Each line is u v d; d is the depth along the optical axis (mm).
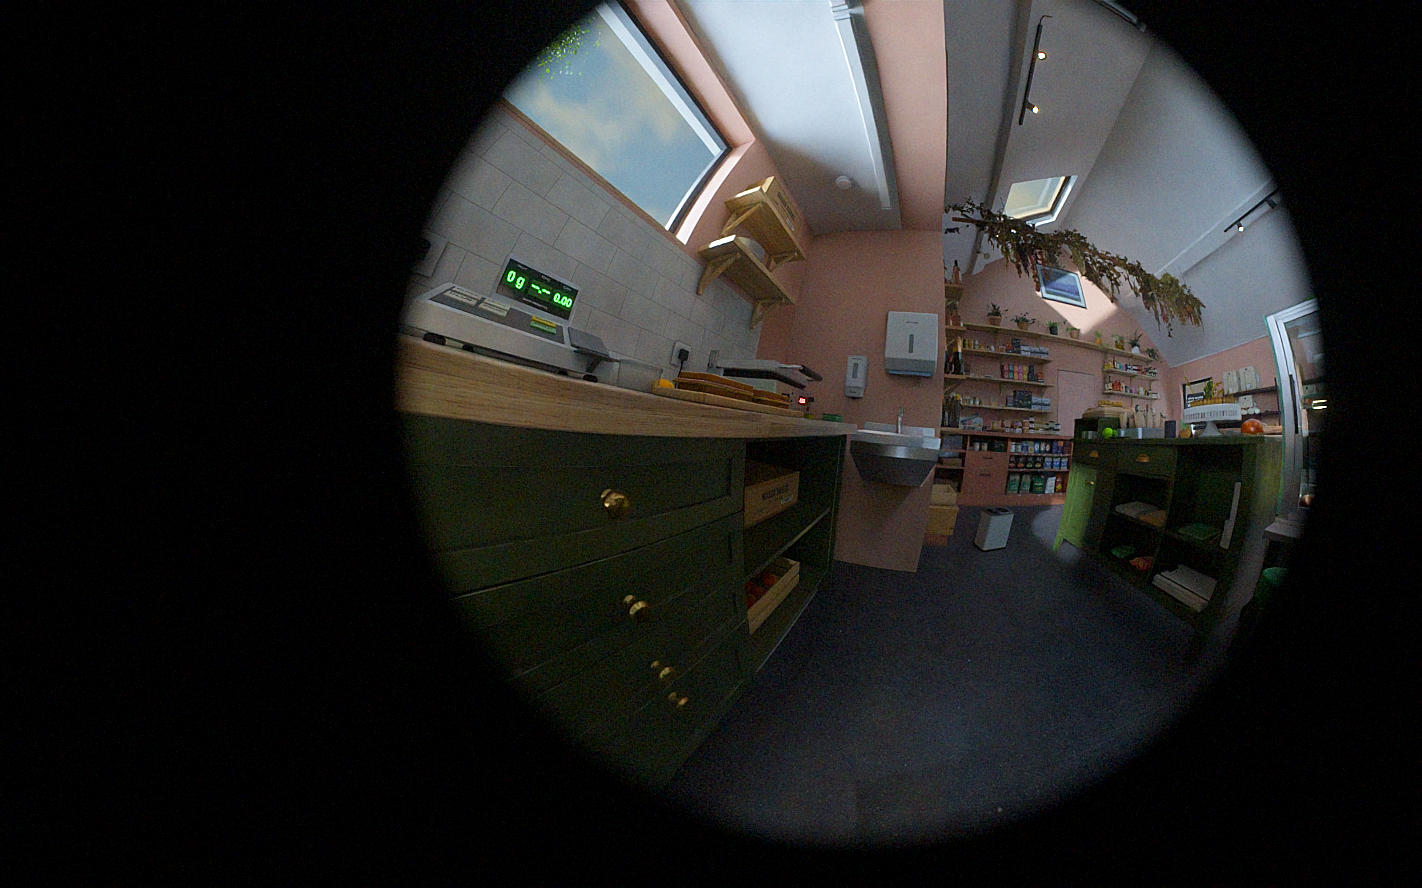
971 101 871
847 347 1543
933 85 468
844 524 1376
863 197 1327
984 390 3427
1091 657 252
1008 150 1328
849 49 311
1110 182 1454
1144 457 640
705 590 258
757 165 894
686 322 774
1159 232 1268
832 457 1063
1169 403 2375
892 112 665
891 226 1592
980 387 3447
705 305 857
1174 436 605
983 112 972
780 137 828
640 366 596
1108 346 2758
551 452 91
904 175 1094
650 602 159
